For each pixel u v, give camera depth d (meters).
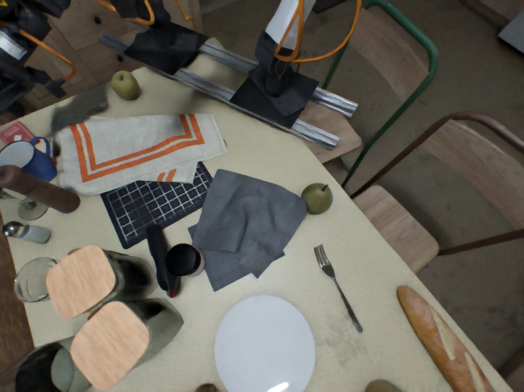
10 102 0.481
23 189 0.446
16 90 0.473
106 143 0.635
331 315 0.482
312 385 0.440
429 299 0.492
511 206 0.600
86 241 0.542
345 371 0.448
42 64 1.360
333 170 1.435
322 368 0.450
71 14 1.247
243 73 0.728
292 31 0.483
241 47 1.831
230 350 0.454
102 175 0.600
